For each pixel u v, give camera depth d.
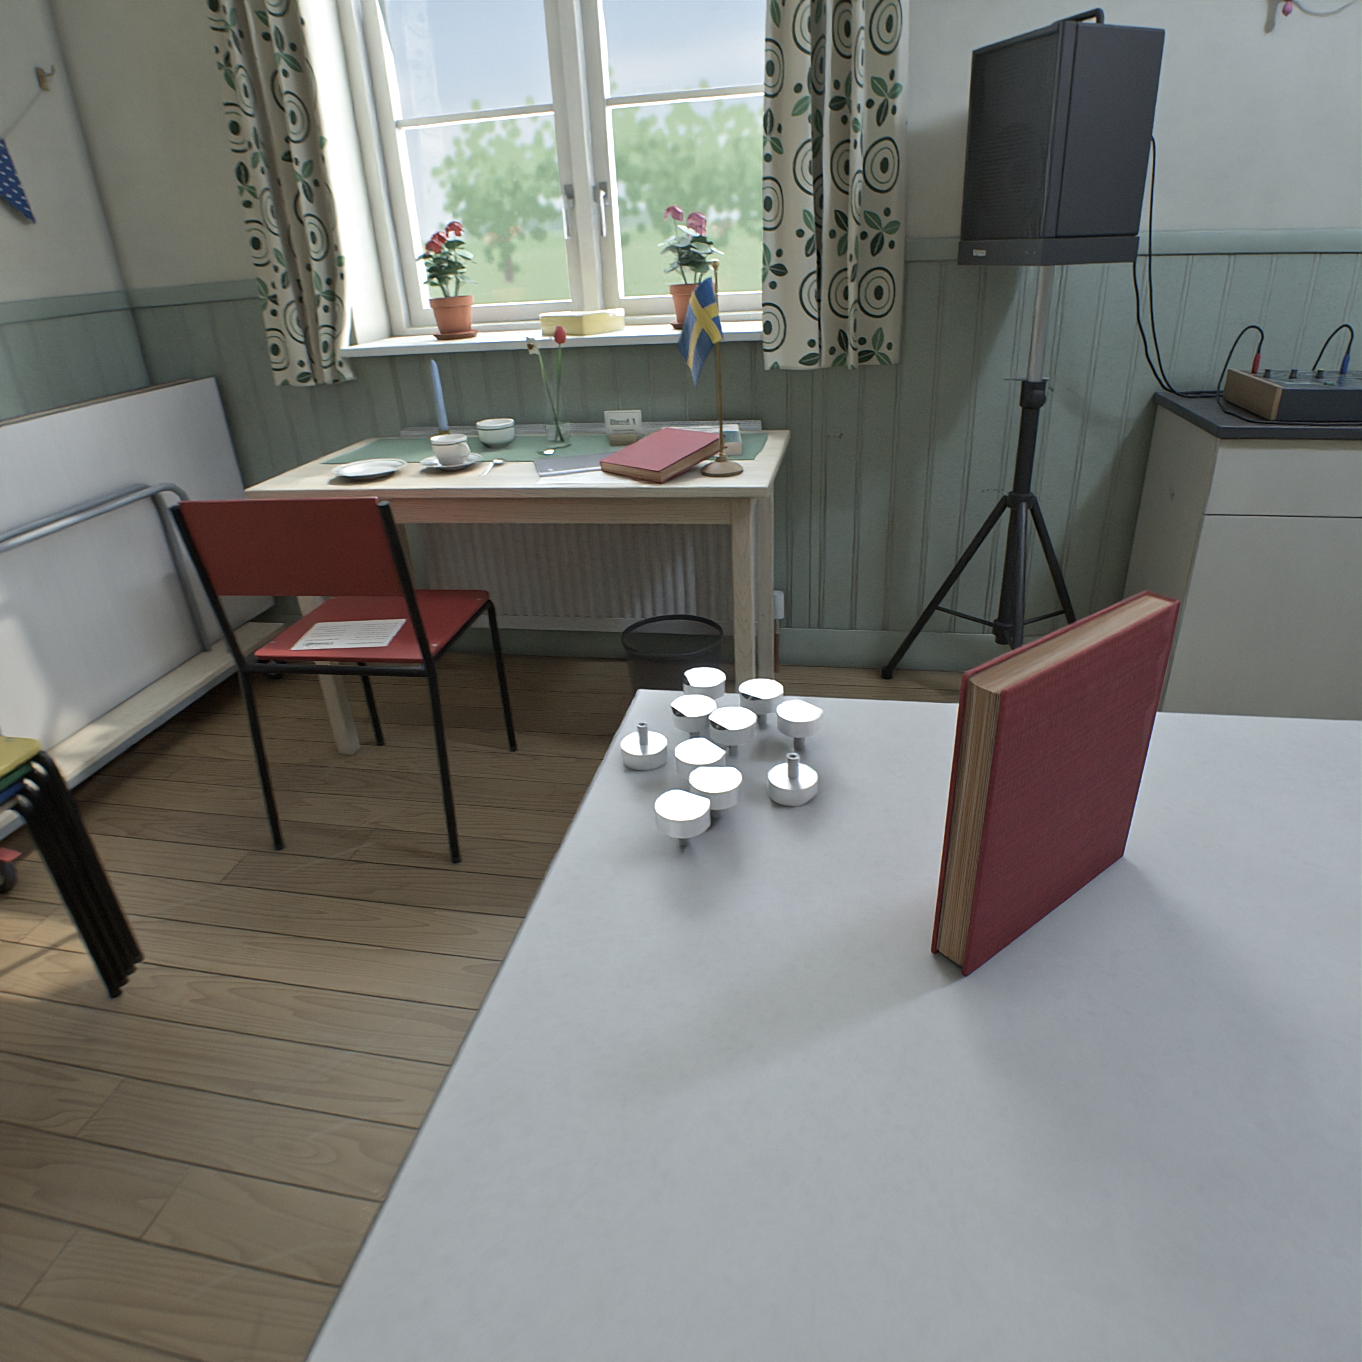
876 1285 0.384
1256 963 0.541
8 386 2.163
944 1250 0.396
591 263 2.429
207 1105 1.331
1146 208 1.950
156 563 2.375
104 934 1.475
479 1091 0.489
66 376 2.333
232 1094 1.349
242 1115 1.313
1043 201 1.644
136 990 1.558
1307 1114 0.444
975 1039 0.504
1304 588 1.846
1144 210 1.953
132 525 2.285
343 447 2.609
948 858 0.529
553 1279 0.394
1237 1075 0.469
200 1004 1.523
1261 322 2.005
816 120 1.964
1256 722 0.804
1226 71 1.802
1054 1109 0.459
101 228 2.412
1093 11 1.589
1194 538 1.870
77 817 1.345
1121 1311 0.366
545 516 1.887
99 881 1.396
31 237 2.197
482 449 2.193
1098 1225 0.401
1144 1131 0.443
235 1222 1.158
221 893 1.800
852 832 0.689
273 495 1.934
